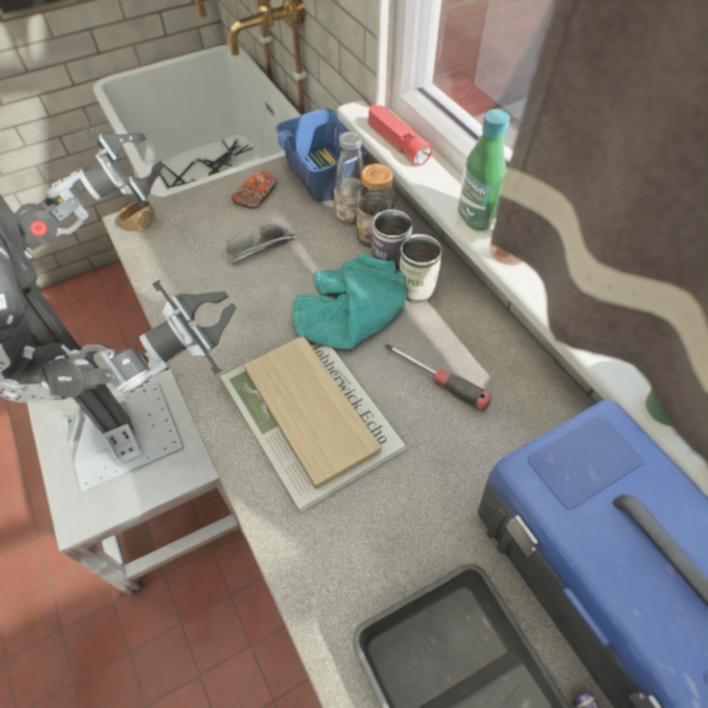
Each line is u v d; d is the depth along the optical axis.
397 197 1.275
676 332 0.359
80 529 1.292
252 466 0.907
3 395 0.943
